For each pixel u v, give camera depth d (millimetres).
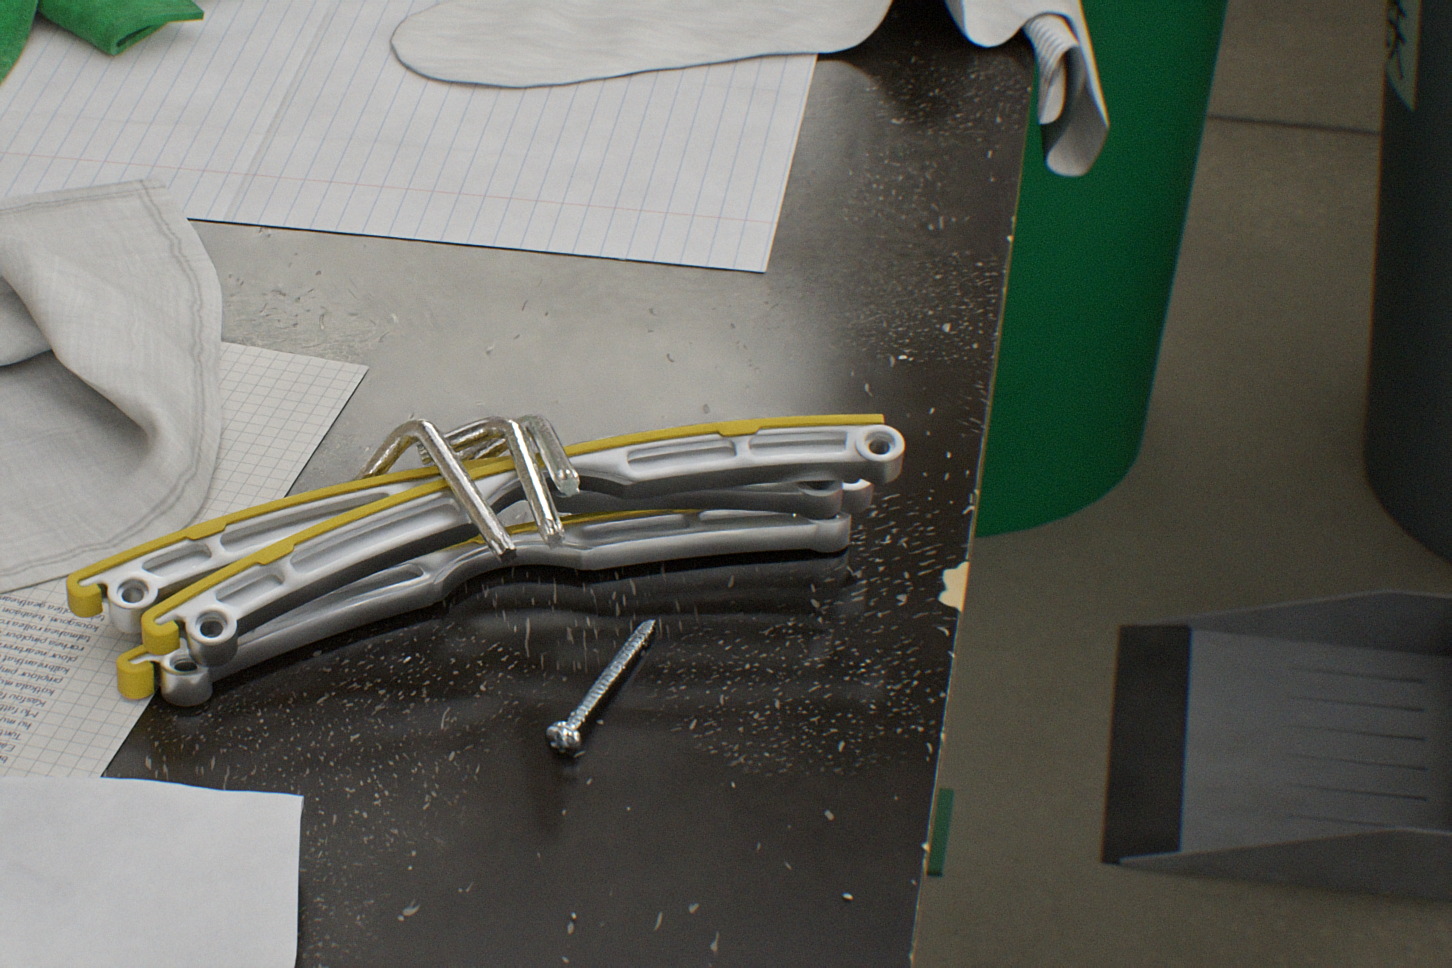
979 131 1238
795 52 1281
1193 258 2783
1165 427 2585
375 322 1137
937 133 1236
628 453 1002
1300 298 2733
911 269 1161
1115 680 2337
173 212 1191
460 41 1288
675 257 1167
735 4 1311
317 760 955
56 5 1294
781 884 911
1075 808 2230
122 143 1233
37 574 1022
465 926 899
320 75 1273
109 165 1221
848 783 945
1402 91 2343
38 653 994
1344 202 2855
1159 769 2252
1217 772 2250
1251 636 2369
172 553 994
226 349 1123
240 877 895
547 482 999
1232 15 3128
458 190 1204
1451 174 2309
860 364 1114
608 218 1188
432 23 1300
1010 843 2203
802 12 1306
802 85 1265
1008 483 2453
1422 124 2325
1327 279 2756
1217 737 2280
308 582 975
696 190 1203
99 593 984
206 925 888
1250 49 3074
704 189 1204
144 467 1047
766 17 1303
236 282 1158
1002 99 1257
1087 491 2496
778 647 994
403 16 1310
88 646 996
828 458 1000
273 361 1117
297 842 900
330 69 1277
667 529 1029
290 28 1303
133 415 1060
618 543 1019
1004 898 2160
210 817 910
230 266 1166
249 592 976
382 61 1281
